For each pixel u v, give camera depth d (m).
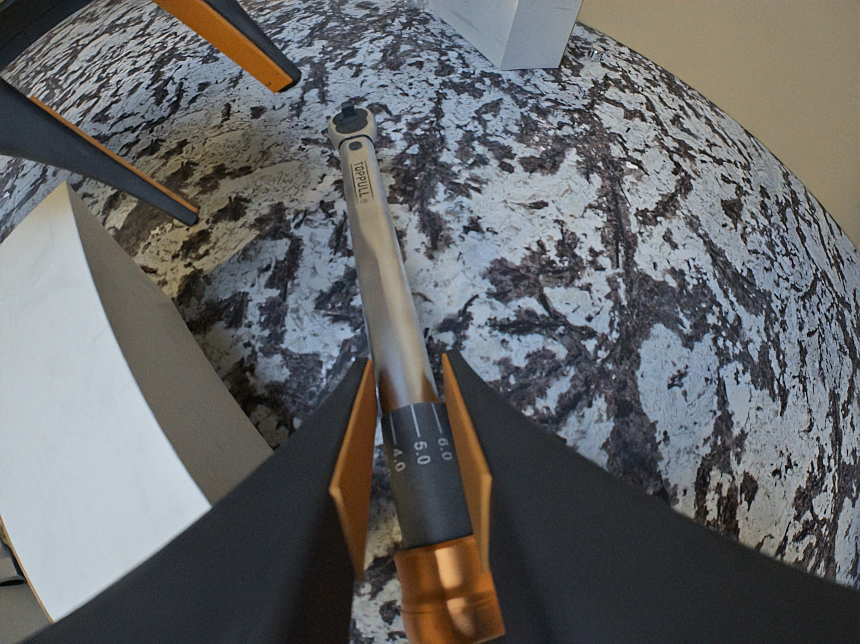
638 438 0.175
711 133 0.310
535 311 0.198
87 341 0.070
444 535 0.076
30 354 0.066
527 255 0.212
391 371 0.101
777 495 0.162
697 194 0.259
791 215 0.280
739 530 0.153
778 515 0.156
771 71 0.257
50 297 0.073
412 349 0.105
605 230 0.227
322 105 0.252
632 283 0.213
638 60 0.355
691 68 0.333
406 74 0.276
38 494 0.052
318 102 0.253
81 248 0.080
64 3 0.898
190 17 0.072
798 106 0.259
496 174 0.236
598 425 0.176
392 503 0.154
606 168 0.253
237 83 0.261
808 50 0.199
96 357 0.069
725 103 0.334
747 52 0.264
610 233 0.227
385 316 0.110
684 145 0.287
